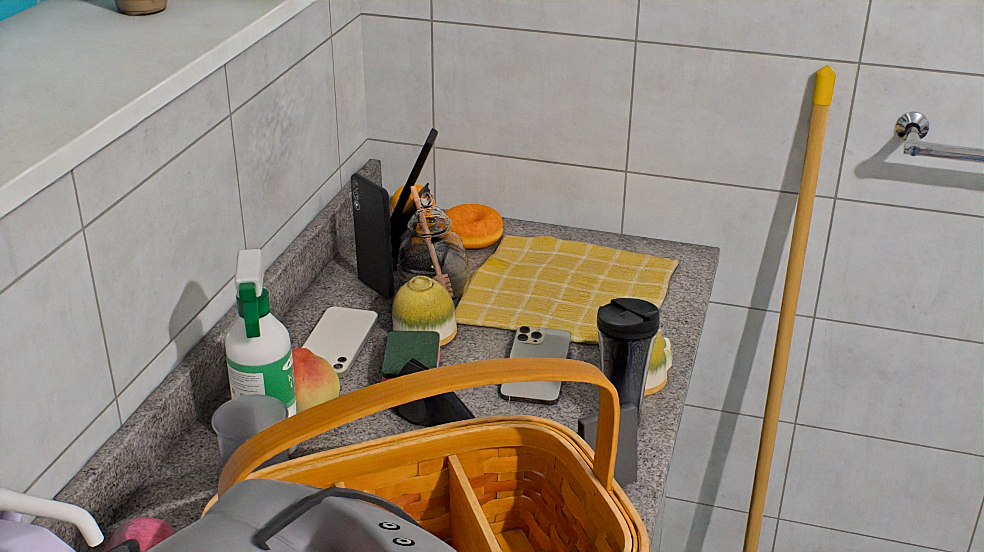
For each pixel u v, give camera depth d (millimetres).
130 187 1156
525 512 1145
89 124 747
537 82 1654
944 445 1756
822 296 1692
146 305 1219
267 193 1465
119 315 1171
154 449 1233
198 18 943
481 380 887
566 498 1076
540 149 1704
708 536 1974
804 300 1703
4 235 979
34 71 832
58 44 884
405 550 404
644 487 1225
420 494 1092
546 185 1731
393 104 1737
